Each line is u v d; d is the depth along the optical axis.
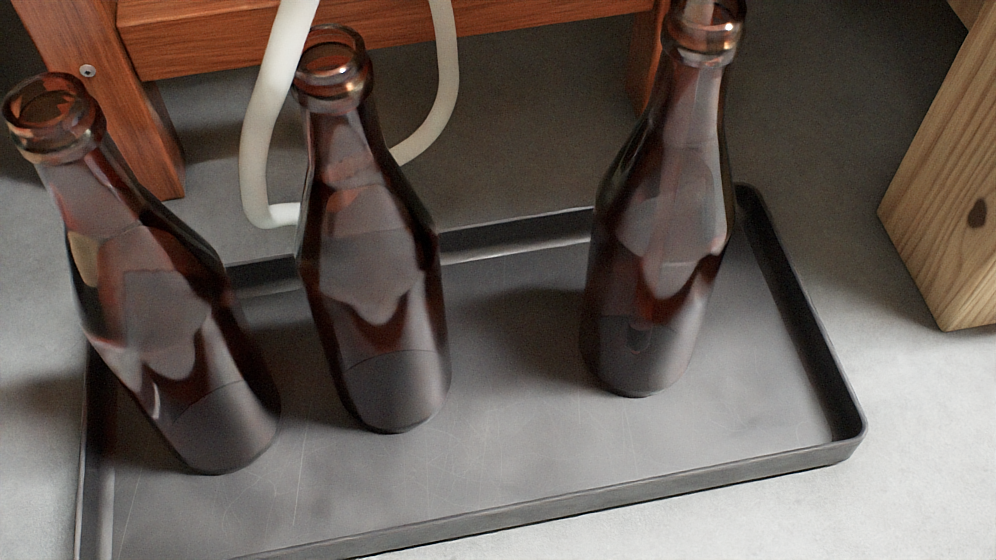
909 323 0.517
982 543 0.446
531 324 0.515
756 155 0.589
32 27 0.454
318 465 0.468
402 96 0.623
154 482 0.464
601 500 0.442
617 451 0.471
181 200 0.573
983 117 0.446
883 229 0.555
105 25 0.462
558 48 0.648
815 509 0.457
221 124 0.610
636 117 0.605
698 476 0.442
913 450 0.474
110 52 0.475
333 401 0.489
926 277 0.517
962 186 0.471
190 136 0.604
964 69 0.454
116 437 0.478
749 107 0.613
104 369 0.495
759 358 0.501
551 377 0.496
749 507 0.458
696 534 0.450
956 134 0.469
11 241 0.557
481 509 0.454
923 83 0.625
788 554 0.444
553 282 0.531
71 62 0.475
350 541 0.422
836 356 0.474
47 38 0.461
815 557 0.443
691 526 0.453
